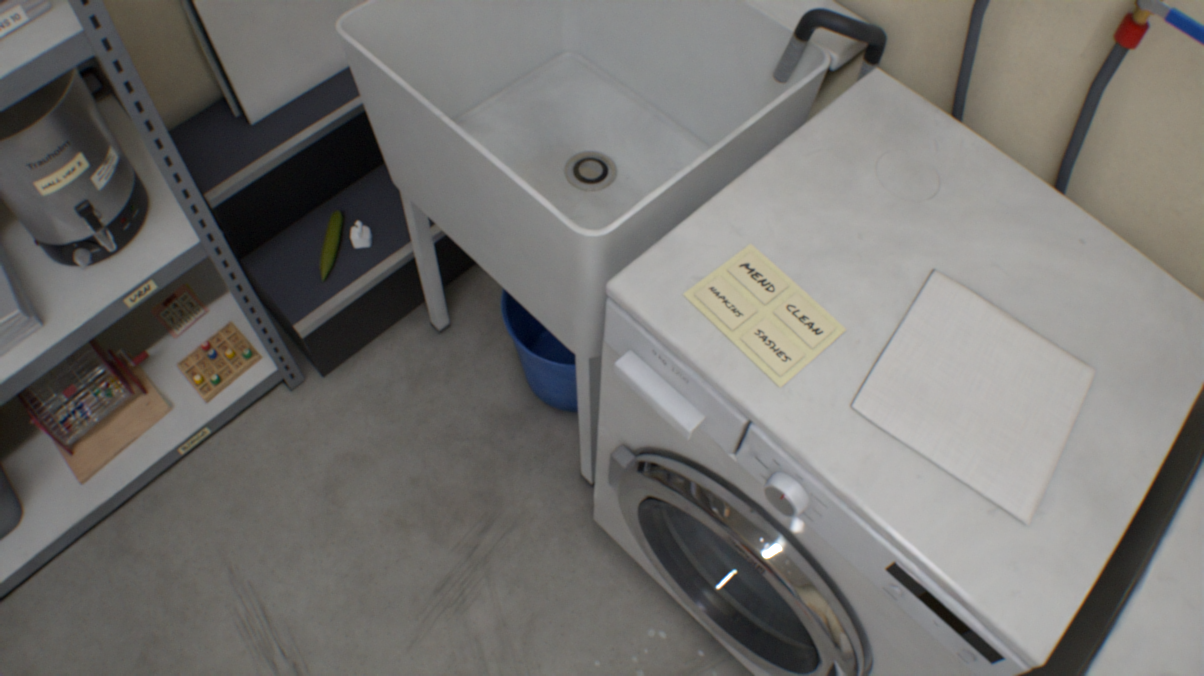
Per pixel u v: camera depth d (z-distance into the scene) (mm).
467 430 1724
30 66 893
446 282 1908
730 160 1069
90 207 1113
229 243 1672
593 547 1595
